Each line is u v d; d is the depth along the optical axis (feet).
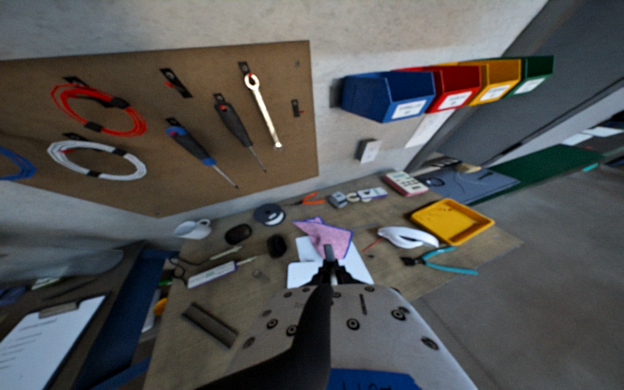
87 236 1.409
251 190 1.600
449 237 1.473
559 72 1.172
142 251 1.717
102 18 0.504
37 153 0.721
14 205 0.935
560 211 4.257
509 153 1.623
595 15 0.978
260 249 1.552
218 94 0.760
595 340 2.393
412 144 2.011
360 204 1.927
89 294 1.295
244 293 1.252
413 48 0.937
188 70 0.651
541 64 0.972
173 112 0.764
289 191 1.993
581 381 2.117
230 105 0.743
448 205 1.768
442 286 3.114
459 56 1.098
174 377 0.927
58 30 0.496
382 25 0.782
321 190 2.209
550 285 2.981
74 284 1.373
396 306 0.235
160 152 0.918
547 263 3.282
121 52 0.552
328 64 0.853
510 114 1.489
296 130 1.123
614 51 0.978
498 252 1.338
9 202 0.910
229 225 1.835
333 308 0.239
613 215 4.030
